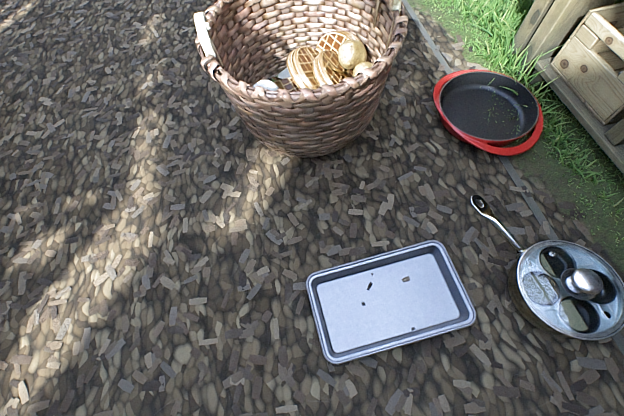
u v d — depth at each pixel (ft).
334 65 2.727
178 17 4.310
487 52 3.448
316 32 3.187
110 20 4.413
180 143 3.285
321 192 2.880
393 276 2.476
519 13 3.390
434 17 3.856
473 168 2.861
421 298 2.384
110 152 3.313
